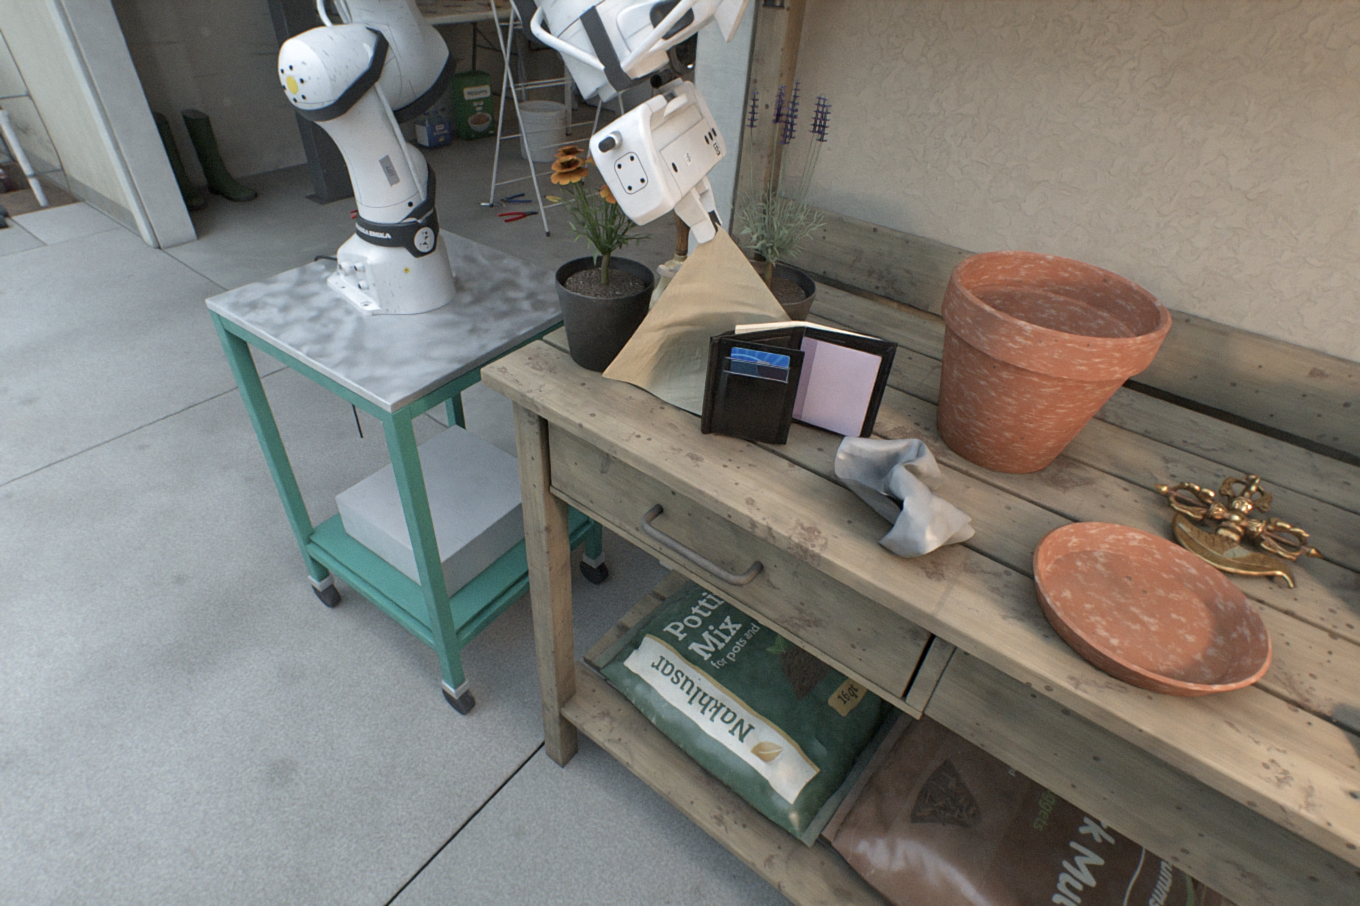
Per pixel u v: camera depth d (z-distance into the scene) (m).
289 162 3.878
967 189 0.919
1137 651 0.523
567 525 0.963
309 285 1.174
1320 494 0.695
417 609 1.313
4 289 2.629
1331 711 0.500
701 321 0.706
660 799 1.280
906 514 0.558
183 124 3.410
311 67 0.856
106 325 2.467
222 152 3.595
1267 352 0.752
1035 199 0.876
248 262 2.920
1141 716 0.489
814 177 1.039
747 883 1.179
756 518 0.626
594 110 5.235
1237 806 0.505
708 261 0.647
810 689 1.135
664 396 0.766
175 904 1.109
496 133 4.618
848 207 1.029
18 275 2.721
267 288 1.157
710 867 1.195
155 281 2.744
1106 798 0.574
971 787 0.996
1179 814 0.538
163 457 1.938
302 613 1.557
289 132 3.814
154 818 1.206
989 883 0.898
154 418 2.071
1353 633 0.557
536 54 4.897
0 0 2.789
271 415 1.264
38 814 1.201
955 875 0.908
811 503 0.644
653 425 0.725
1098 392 0.609
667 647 1.190
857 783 1.071
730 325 0.713
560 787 1.287
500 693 1.430
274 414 2.118
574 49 0.530
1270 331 0.794
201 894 1.121
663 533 0.726
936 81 0.883
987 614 0.553
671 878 1.178
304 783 1.267
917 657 0.631
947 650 0.605
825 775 1.056
